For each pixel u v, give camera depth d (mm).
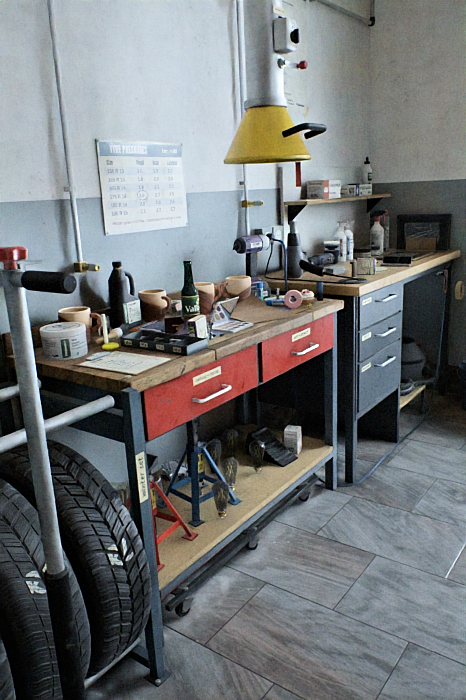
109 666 1592
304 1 2880
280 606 1900
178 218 2336
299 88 2935
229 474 2172
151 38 2116
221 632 1801
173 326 1879
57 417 1363
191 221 2410
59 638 1077
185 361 1639
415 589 1948
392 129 3550
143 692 1597
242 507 2089
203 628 1821
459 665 1635
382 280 2566
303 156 1913
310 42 2975
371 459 2878
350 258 3219
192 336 1808
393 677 1607
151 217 2215
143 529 1503
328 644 1733
